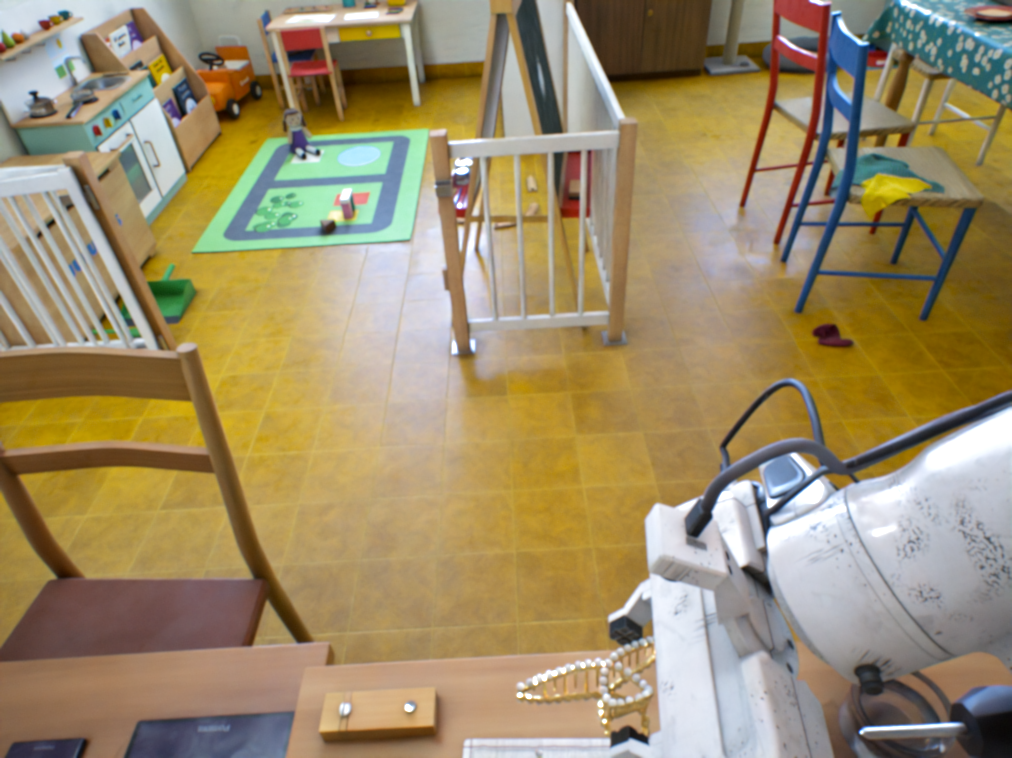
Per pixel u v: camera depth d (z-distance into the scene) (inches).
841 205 84.70
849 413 79.81
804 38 184.79
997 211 114.99
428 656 59.46
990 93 89.21
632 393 84.62
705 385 85.03
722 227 116.26
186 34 176.33
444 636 60.82
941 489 11.63
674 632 15.67
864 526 12.33
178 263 116.98
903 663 12.21
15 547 71.39
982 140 137.78
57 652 42.19
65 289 82.37
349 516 72.00
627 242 82.92
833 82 85.35
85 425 85.68
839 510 12.97
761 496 16.81
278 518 72.33
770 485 15.29
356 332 98.16
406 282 108.10
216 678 28.43
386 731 21.75
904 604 11.68
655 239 114.36
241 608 43.78
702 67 177.30
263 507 73.63
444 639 60.60
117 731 27.00
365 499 73.69
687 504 18.06
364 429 82.25
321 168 145.61
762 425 79.06
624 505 71.09
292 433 82.42
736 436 77.92
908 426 77.68
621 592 63.24
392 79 192.31
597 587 63.78
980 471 11.27
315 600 64.40
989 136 125.35
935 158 90.41
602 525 69.26
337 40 165.08
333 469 77.40
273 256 117.11
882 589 11.85
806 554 12.92
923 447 75.10
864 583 12.04
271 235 122.69
